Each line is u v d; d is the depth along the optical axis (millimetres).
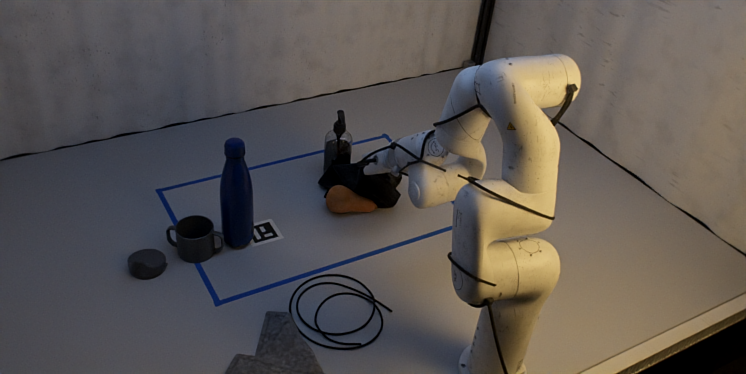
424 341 1317
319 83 2046
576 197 1738
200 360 1242
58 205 1563
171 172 1697
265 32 1859
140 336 1276
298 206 1625
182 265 1436
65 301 1332
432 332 1337
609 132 1880
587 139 1964
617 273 1516
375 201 1624
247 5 1782
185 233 1479
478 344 1202
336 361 1263
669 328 1394
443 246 1547
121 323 1298
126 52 1696
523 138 1007
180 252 1439
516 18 2092
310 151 1818
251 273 1432
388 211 1635
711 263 1568
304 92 2034
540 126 999
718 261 1575
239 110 1948
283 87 1979
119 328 1288
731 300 1478
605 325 1387
